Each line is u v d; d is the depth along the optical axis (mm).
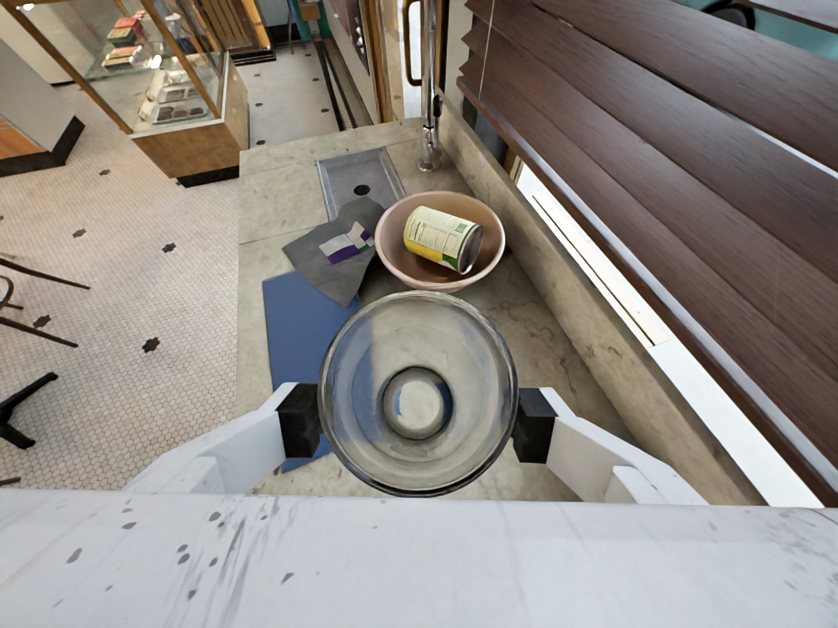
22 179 2060
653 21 237
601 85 286
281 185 566
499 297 419
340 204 569
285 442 78
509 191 417
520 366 365
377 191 588
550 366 364
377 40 1270
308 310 409
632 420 311
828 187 181
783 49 184
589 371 360
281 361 370
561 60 321
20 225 1807
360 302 417
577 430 68
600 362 334
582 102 334
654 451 294
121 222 1804
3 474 1087
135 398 1227
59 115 2210
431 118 501
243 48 2920
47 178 2060
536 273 411
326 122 2393
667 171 266
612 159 295
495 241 401
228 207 1859
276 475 307
